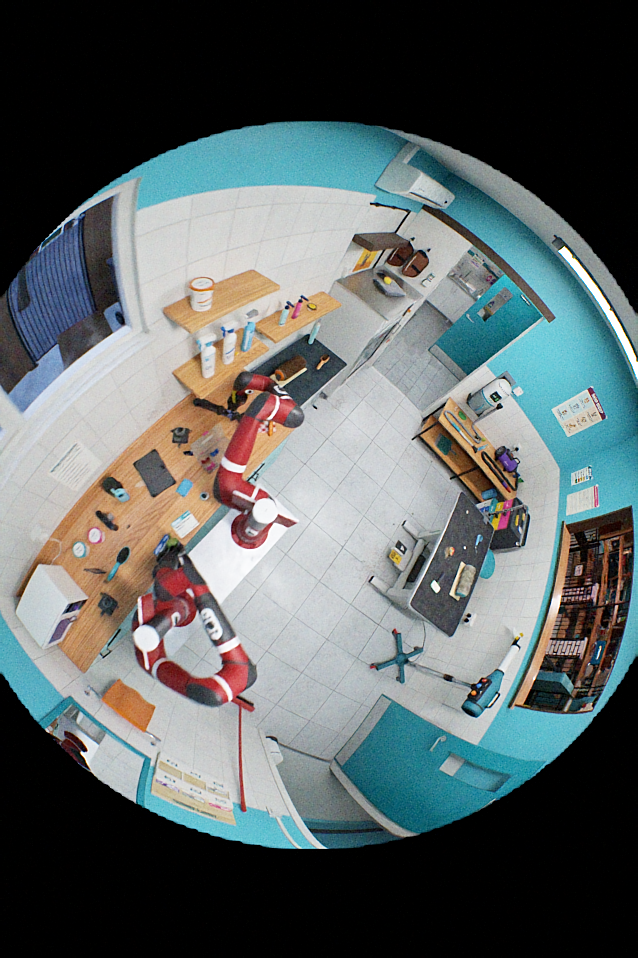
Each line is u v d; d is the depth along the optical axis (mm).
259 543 1401
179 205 412
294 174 539
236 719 1687
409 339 3893
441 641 2398
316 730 1873
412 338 3937
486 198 906
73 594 868
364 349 2083
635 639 446
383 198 1010
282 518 943
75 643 874
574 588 2787
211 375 1183
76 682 730
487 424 2796
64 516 1006
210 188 418
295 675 2007
